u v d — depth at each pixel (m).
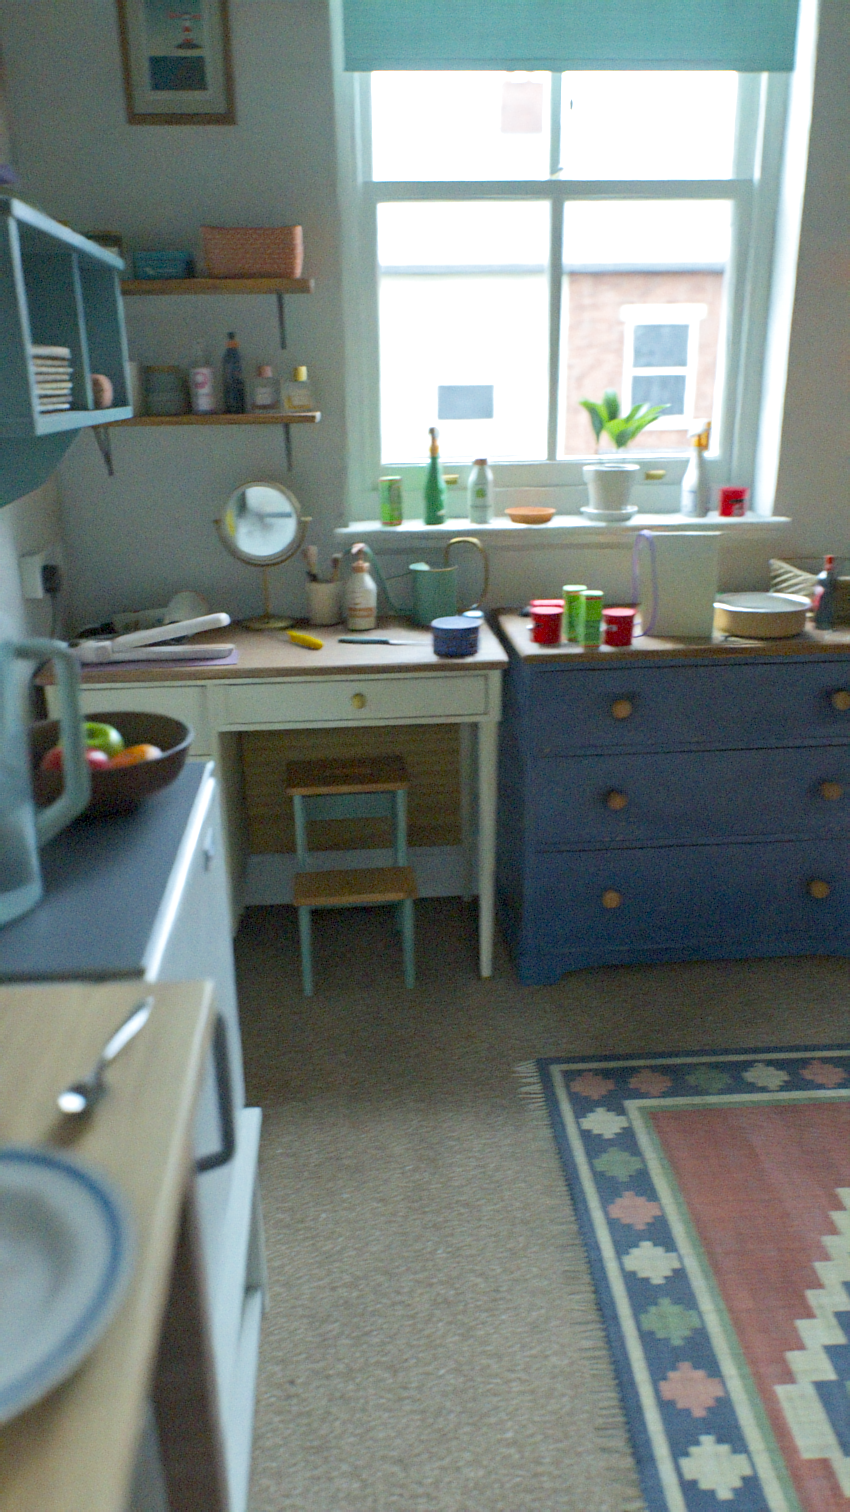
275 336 2.314
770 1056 2.095
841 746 2.234
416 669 2.096
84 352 1.540
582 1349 1.478
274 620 2.393
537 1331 1.508
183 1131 0.634
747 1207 1.718
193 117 2.146
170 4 2.086
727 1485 1.290
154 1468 0.975
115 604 2.481
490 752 2.194
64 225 2.117
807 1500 1.271
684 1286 1.571
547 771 2.204
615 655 2.116
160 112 2.144
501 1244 1.660
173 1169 0.601
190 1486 0.865
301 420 2.224
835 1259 1.614
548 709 2.158
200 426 2.364
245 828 2.596
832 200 2.305
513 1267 1.617
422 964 2.454
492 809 2.241
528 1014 2.256
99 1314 0.487
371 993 2.342
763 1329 1.499
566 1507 1.273
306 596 2.473
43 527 2.253
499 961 2.461
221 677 2.072
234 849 2.336
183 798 1.146
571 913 2.319
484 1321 1.525
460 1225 1.698
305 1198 1.760
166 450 2.376
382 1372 1.450
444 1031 2.202
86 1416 0.458
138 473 2.388
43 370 1.338
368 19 2.164
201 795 1.157
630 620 2.131
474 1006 2.287
